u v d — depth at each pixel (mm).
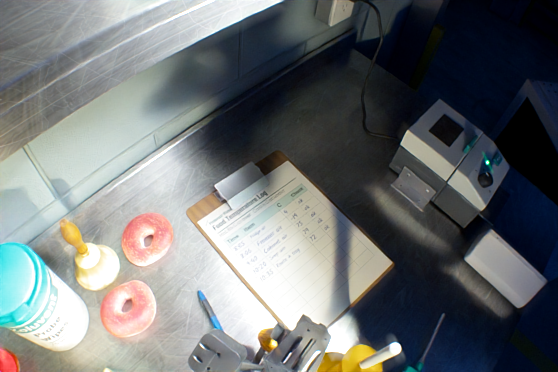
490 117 2236
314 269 663
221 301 625
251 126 824
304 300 633
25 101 144
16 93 138
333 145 816
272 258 668
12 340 545
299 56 865
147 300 591
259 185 736
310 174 772
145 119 629
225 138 801
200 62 638
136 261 630
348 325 621
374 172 789
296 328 417
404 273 677
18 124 148
